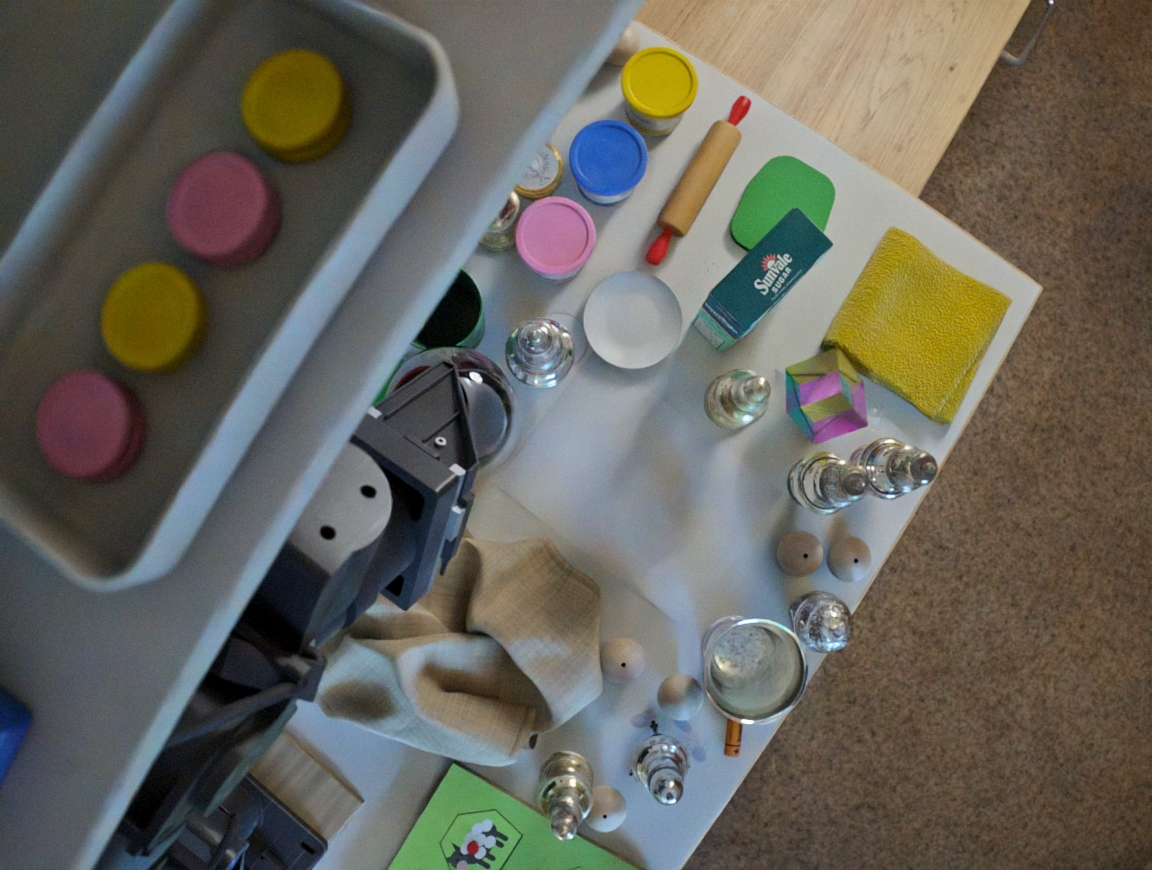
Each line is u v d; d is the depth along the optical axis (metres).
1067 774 1.479
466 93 0.249
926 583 1.493
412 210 0.248
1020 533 1.495
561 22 0.250
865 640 1.491
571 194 0.793
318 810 0.767
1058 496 1.496
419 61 0.234
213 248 0.232
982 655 1.488
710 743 0.776
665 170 0.794
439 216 0.248
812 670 0.777
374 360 0.247
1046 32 1.526
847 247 0.790
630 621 0.780
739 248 0.791
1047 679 1.485
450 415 0.507
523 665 0.734
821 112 1.058
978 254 0.789
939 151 1.055
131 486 0.243
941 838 1.477
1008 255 1.512
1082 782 1.478
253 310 0.244
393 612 0.737
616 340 0.784
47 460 0.231
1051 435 1.500
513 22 0.250
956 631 1.490
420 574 0.480
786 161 0.785
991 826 1.477
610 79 0.797
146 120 0.240
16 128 0.250
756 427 0.785
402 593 0.492
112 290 0.232
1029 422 1.501
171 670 0.244
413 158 0.226
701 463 0.784
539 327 0.656
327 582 0.331
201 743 0.328
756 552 0.781
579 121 0.796
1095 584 1.490
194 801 0.334
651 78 0.735
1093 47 1.525
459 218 0.248
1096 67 1.523
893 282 0.769
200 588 0.245
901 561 1.495
